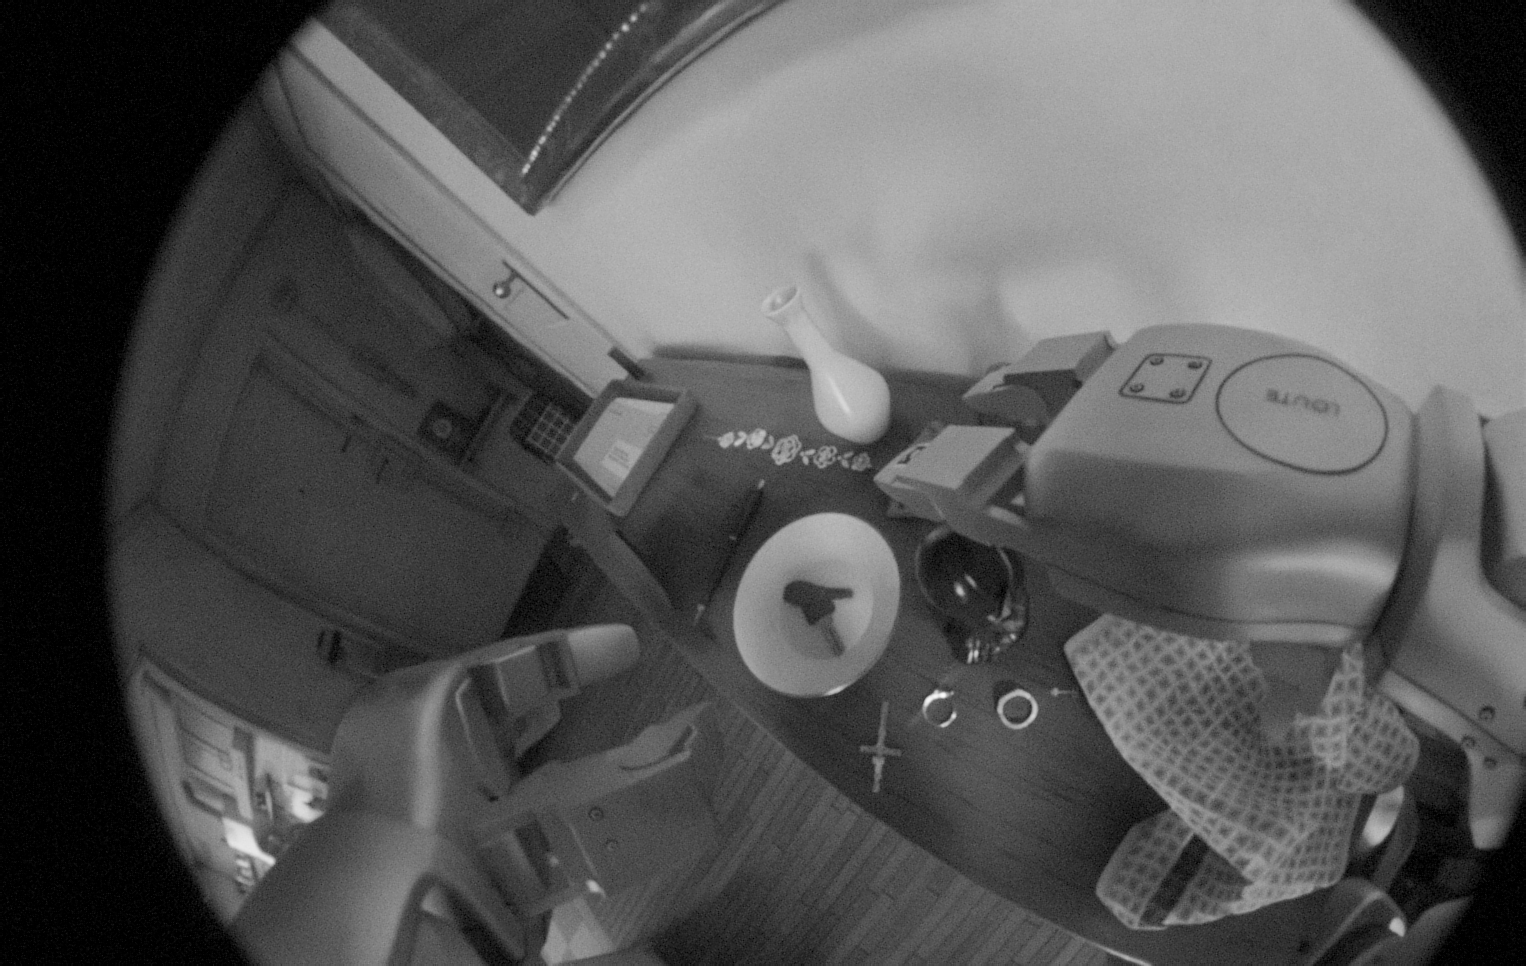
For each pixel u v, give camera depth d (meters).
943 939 0.703
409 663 1.530
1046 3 0.069
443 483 1.700
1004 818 0.198
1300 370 0.051
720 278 0.385
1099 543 0.071
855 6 0.100
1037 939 0.617
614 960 0.781
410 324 0.975
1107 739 0.191
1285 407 0.050
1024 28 0.085
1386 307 0.070
